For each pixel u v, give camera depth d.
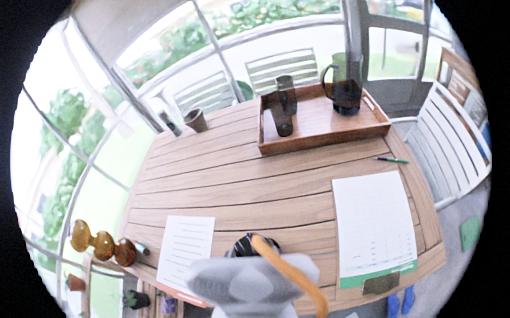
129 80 1.029
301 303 0.234
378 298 0.167
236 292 0.072
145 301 0.521
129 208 0.614
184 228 0.449
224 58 0.975
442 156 0.316
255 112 0.678
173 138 0.818
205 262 0.086
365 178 0.344
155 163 0.742
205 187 0.522
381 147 0.373
